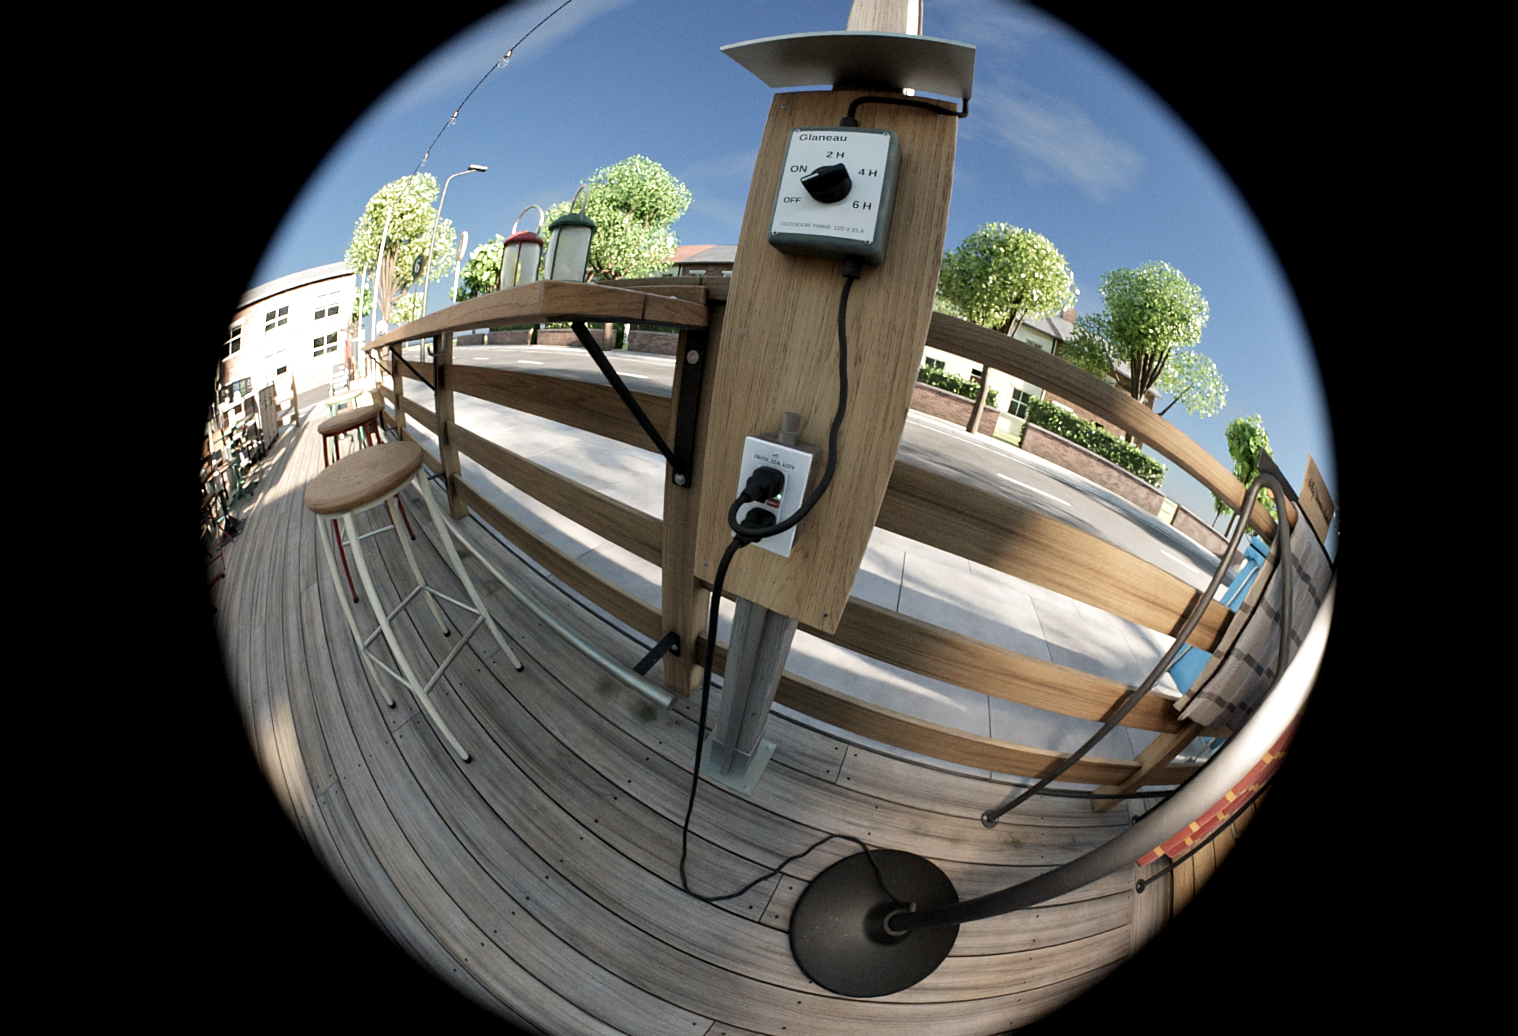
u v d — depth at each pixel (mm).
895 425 334
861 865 529
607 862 466
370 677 538
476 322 311
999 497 485
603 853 483
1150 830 81
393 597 846
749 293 339
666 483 686
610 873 443
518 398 862
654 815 613
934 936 319
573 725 769
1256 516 181
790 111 226
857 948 319
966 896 423
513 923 222
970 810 670
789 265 312
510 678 821
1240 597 560
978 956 238
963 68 100
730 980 254
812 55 141
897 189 238
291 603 443
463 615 946
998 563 516
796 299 324
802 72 179
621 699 894
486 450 1051
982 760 668
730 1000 202
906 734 727
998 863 491
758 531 256
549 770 626
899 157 210
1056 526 454
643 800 641
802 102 216
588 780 643
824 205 238
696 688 997
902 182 232
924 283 271
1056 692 533
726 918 405
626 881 437
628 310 367
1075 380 334
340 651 515
